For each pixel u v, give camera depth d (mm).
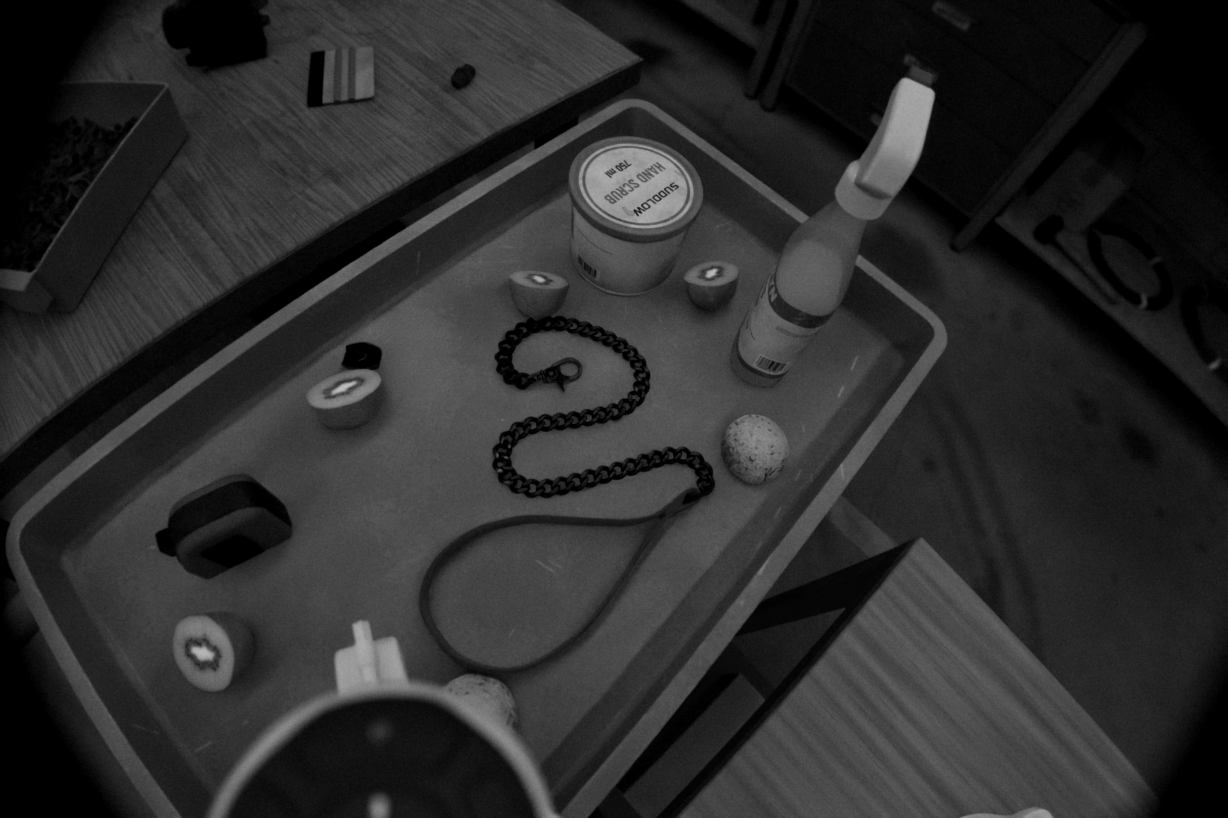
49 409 419
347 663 292
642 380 523
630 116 623
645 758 922
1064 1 1176
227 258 505
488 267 561
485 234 572
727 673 1026
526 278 519
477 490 465
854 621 449
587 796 336
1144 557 1427
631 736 354
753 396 541
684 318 569
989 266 1810
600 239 504
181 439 431
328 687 387
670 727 973
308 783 108
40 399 421
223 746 358
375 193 561
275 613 402
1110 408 1634
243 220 526
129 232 502
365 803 109
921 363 517
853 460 463
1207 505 1540
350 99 609
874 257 1740
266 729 368
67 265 437
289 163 564
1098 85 1240
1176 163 1673
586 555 455
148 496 421
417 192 591
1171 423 1654
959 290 1738
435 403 492
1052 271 1856
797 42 1735
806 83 1806
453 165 604
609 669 421
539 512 464
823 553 1308
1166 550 1448
